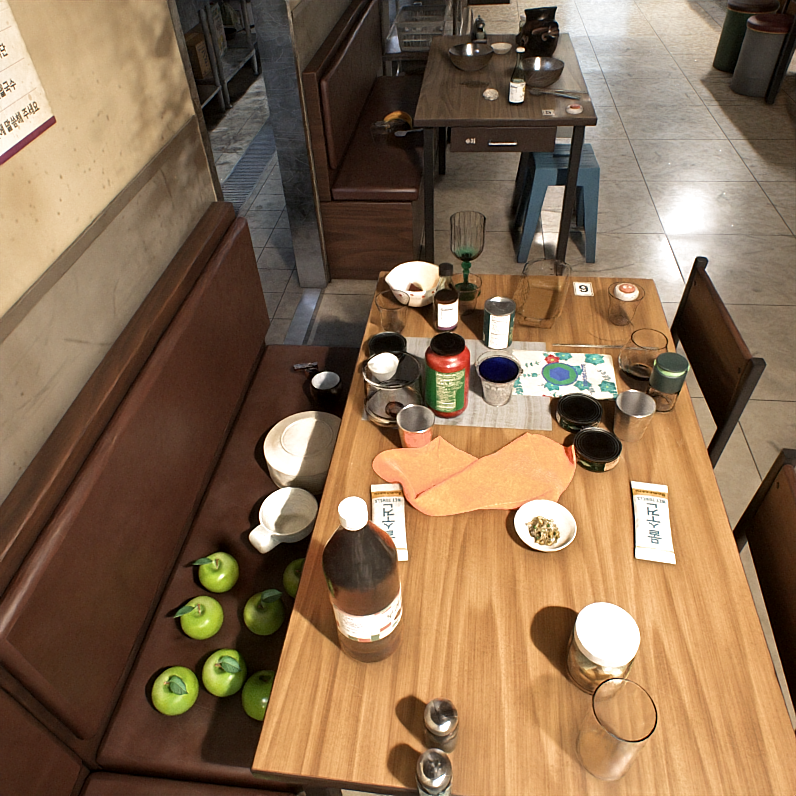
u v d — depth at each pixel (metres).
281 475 1.459
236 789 1.050
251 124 4.522
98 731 1.114
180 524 1.318
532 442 1.207
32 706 0.937
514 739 0.833
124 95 1.211
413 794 0.803
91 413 1.062
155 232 1.345
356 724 0.855
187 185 1.483
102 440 1.057
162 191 1.367
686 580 0.988
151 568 1.203
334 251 2.888
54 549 0.916
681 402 1.273
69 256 1.056
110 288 1.187
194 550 1.390
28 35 0.949
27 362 0.973
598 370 1.352
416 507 1.099
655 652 0.908
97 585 1.026
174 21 1.387
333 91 2.511
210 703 1.149
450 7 6.208
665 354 1.209
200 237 1.488
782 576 0.955
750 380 1.159
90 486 0.998
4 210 0.916
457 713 0.860
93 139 1.120
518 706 0.863
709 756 0.808
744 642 0.913
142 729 1.122
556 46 2.872
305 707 0.874
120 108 1.199
